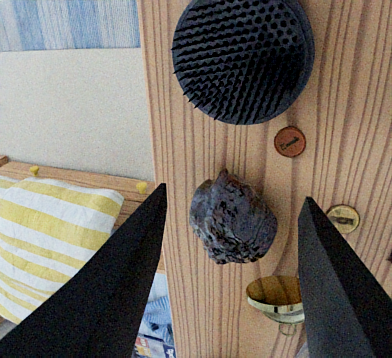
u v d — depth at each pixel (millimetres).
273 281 226
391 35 148
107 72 1082
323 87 172
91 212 950
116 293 62
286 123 189
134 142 1190
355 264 69
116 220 1012
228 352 323
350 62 161
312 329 79
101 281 63
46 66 1147
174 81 198
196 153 218
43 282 1069
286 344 288
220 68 172
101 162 1289
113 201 985
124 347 74
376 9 145
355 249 215
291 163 200
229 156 212
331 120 179
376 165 183
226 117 185
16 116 1319
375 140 176
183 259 273
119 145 1218
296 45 154
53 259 1024
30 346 51
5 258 1115
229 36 161
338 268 68
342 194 199
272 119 190
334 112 176
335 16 153
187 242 262
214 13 149
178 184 236
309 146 191
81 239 928
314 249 79
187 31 167
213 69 173
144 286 82
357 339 57
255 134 198
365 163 184
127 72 1059
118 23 978
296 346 285
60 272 1046
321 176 198
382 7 144
